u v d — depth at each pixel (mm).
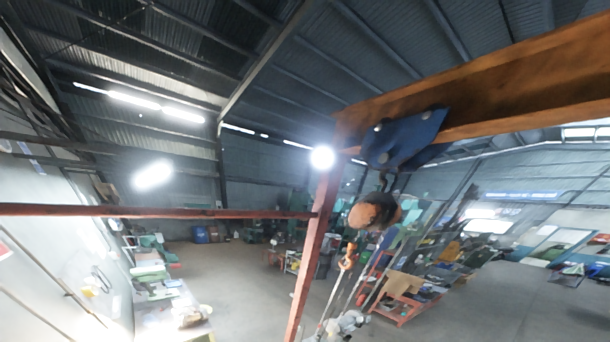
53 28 3340
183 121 5899
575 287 5750
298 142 8111
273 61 3747
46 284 910
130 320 2047
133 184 6276
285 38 3278
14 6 2998
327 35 3493
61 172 2020
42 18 3183
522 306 4326
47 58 3907
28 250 819
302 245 8913
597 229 6648
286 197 9648
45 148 1853
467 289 5079
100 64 4110
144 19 3208
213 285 4335
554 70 360
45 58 3828
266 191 8887
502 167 9474
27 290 772
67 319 948
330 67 4230
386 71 4347
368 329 3153
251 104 5518
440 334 3150
